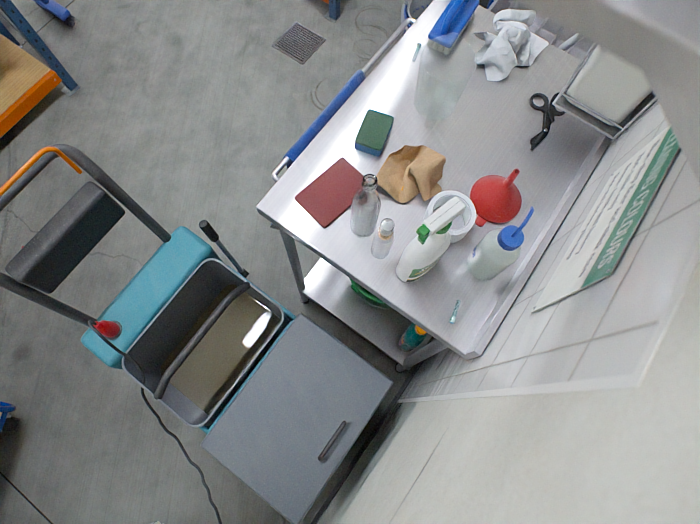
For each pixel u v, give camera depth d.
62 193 1.971
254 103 2.117
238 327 1.418
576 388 0.401
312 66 2.184
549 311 0.621
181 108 2.107
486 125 1.038
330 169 0.990
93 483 1.619
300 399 1.119
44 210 1.946
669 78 0.225
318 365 1.144
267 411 1.110
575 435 0.355
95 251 1.890
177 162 2.020
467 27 1.126
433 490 0.592
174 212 1.945
